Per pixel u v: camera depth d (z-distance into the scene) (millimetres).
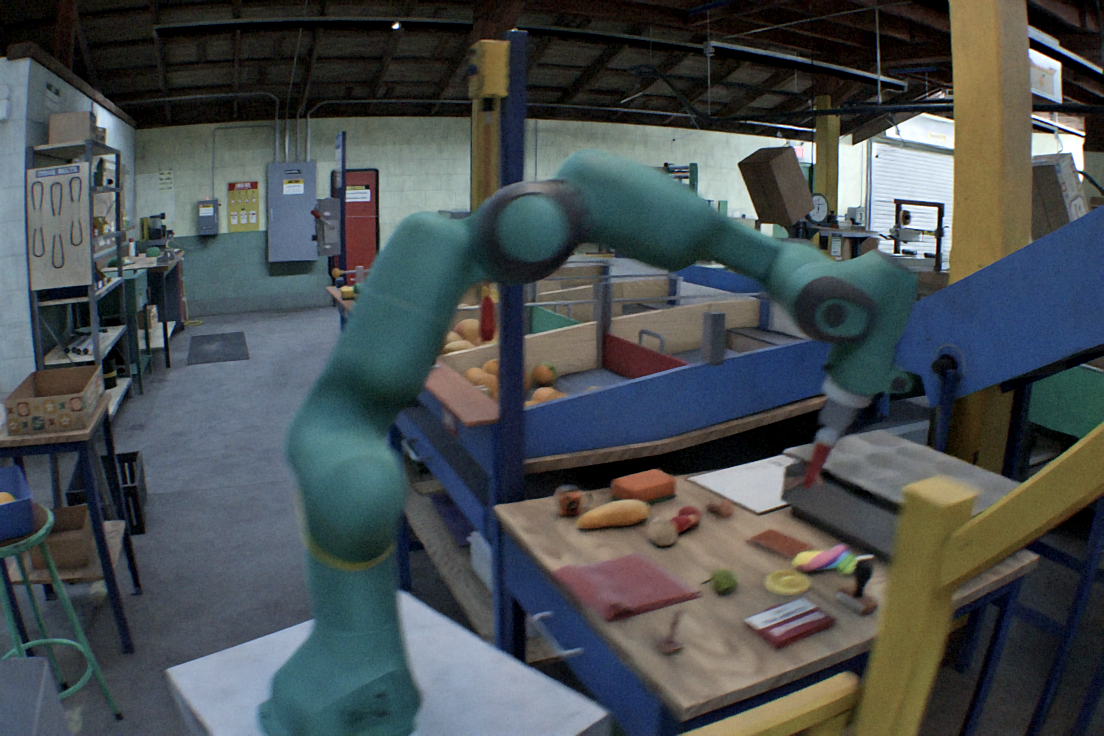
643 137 10789
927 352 1822
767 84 9839
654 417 1680
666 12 6272
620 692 1010
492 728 884
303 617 2501
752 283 3045
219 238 8732
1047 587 2575
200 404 5063
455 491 1809
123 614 2104
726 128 11349
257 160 8718
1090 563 1358
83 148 3953
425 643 1071
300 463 792
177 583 2632
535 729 885
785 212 5068
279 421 4738
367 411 862
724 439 2291
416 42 7943
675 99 10434
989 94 1813
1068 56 4165
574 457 1598
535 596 1289
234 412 4901
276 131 8648
